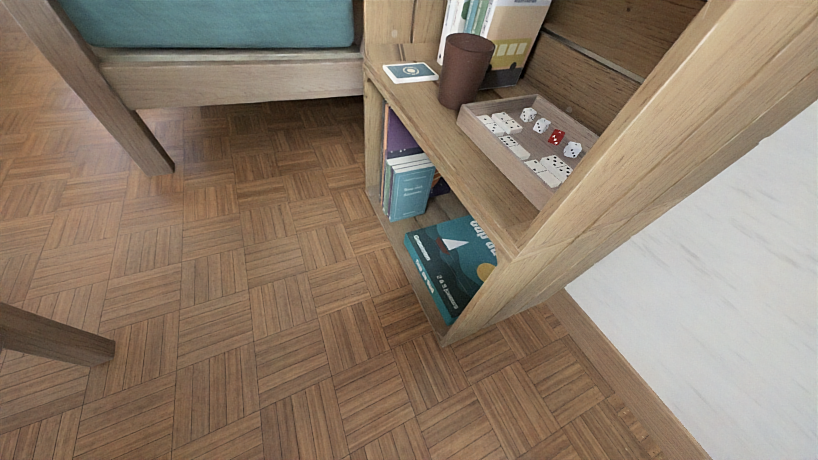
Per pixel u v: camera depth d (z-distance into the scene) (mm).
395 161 637
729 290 376
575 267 470
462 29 492
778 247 329
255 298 588
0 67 991
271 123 986
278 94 738
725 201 356
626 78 403
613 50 409
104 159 784
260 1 627
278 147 909
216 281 602
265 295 594
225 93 691
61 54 538
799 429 353
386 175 658
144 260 615
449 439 478
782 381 356
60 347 417
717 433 435
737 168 340
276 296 596
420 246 645
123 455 425
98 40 579
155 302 563
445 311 563
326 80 759
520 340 599
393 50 535
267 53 717
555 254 342
